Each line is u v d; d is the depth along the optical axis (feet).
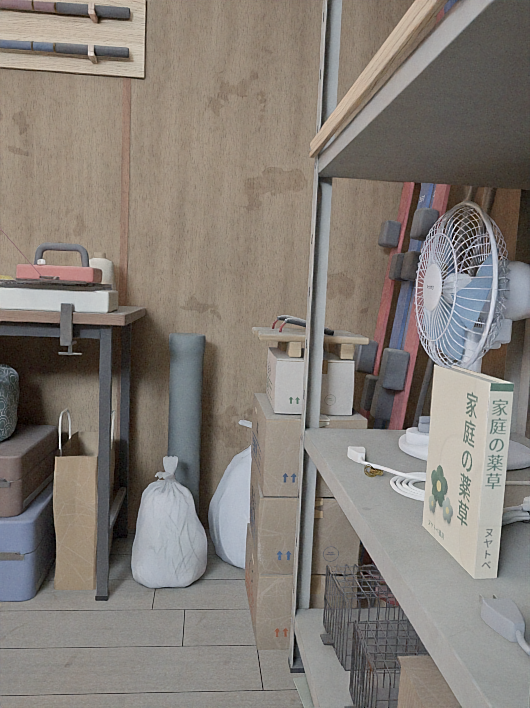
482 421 1.936
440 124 2.535
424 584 1.911
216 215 6.049
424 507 2.378
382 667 3.512
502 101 2.203
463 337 3.120
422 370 6.096
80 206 5.919
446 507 2.180
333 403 4.248
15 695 3.735
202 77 5.890
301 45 5.942
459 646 1.582
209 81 5.900
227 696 3.811
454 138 2.751
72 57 5.711
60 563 5.018
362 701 3.000
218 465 6.338
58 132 5.824
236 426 6.310
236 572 5.466
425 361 6.022
